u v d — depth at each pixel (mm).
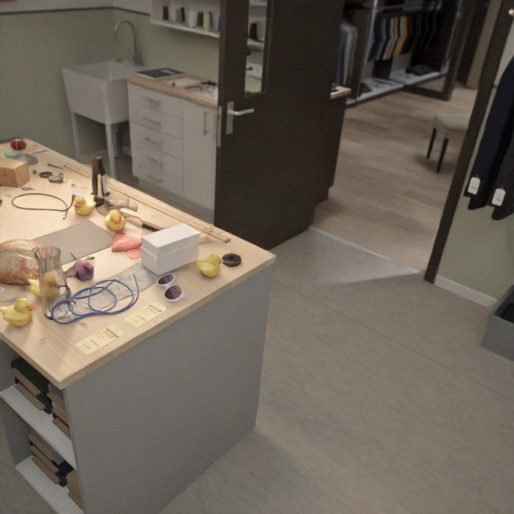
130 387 1563
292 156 3461
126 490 1767
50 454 1874
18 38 3965
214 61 3978
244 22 2670
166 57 4283
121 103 4180
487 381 2736
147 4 4197
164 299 1632
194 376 1816
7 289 1623
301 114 3348
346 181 4880
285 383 2629
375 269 3600
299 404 2517
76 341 1443
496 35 2708
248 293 1877
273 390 2584
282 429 2383
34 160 2447
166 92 3761
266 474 2180
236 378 2061
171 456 1909
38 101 4279
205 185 3897
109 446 1598
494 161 2532
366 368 2760
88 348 1422
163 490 1962
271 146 3251
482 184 2520
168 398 1744
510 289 3084
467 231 3213
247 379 2138
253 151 3140
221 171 2998
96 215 2068
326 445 2324
